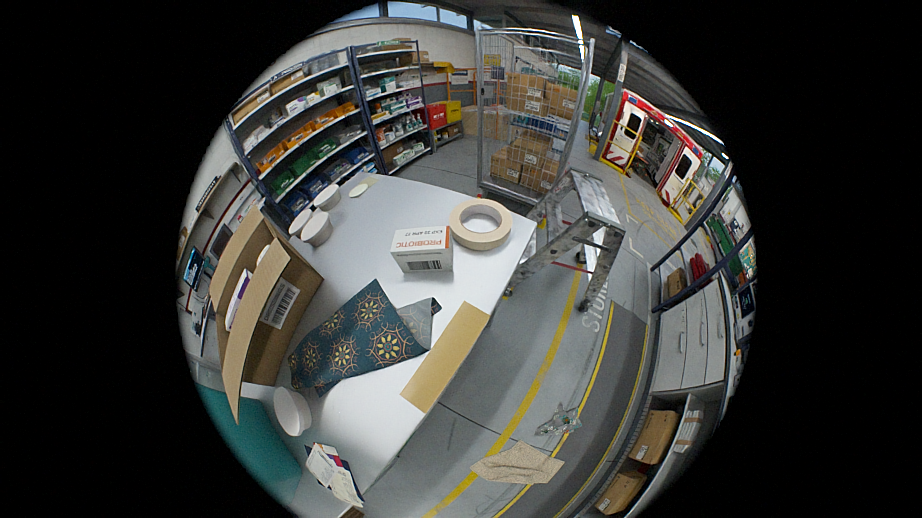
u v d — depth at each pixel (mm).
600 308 1141
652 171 2391
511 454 721
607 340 1018
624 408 741
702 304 430
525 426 820
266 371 172
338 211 417
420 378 231
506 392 937
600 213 562
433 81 1630
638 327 1024
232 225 543
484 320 269
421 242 258
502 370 1003
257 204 692
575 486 483
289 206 1059
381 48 507
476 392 947
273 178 828
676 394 402
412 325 261
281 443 111
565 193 845
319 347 234
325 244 359
